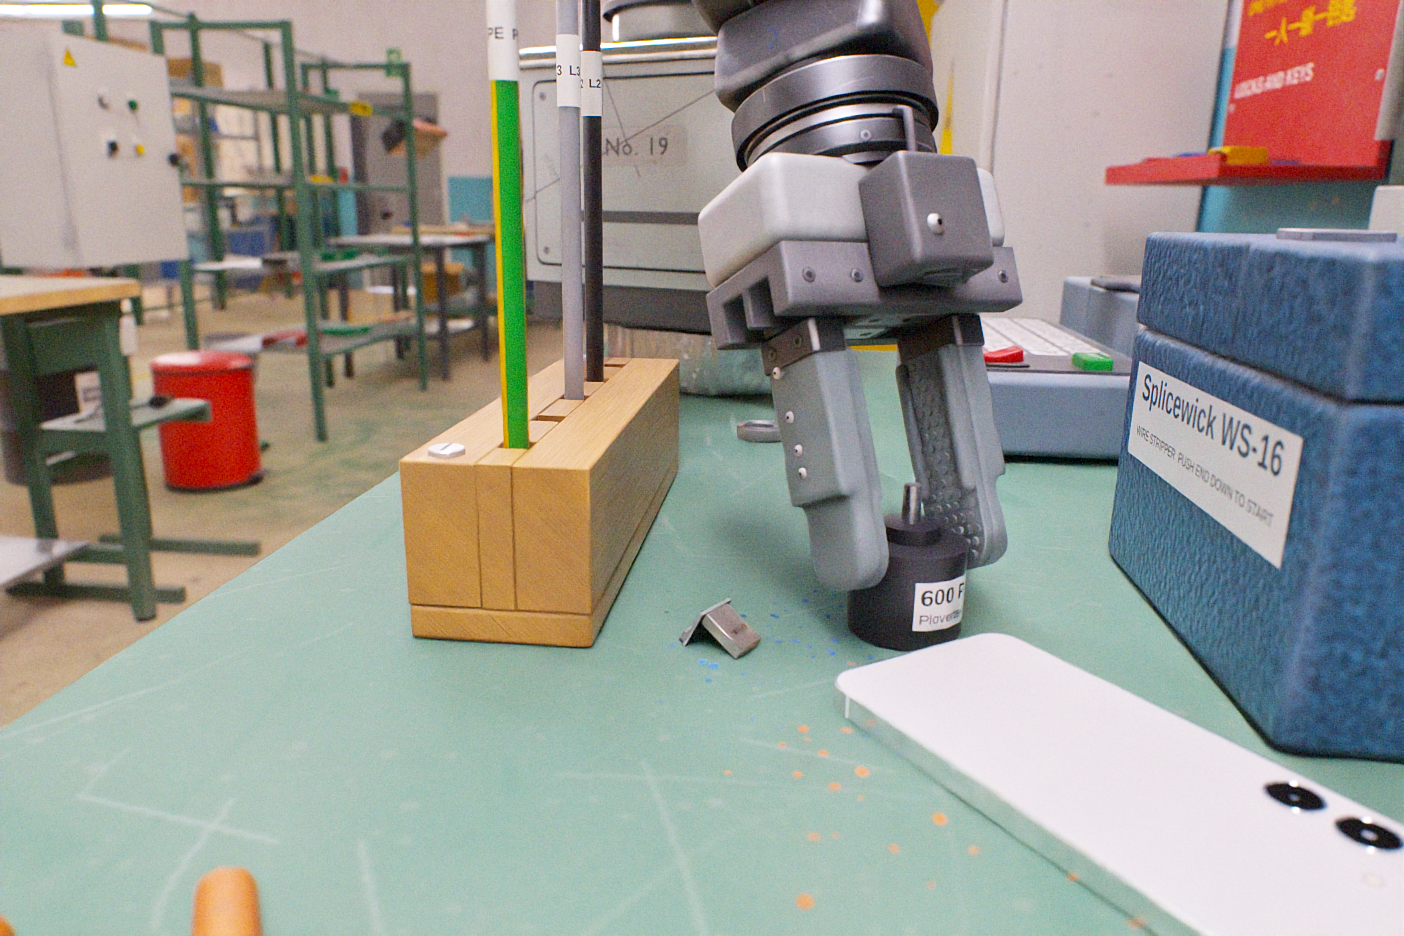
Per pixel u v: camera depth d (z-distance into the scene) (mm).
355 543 411
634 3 681
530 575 312
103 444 2390
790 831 227
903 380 350
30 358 2382
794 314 302
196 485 3394
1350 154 1033
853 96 311
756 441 596
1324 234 289
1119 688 281
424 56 10255
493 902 203
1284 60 1187
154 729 266
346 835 223
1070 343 658
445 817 230
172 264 8192
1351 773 255
